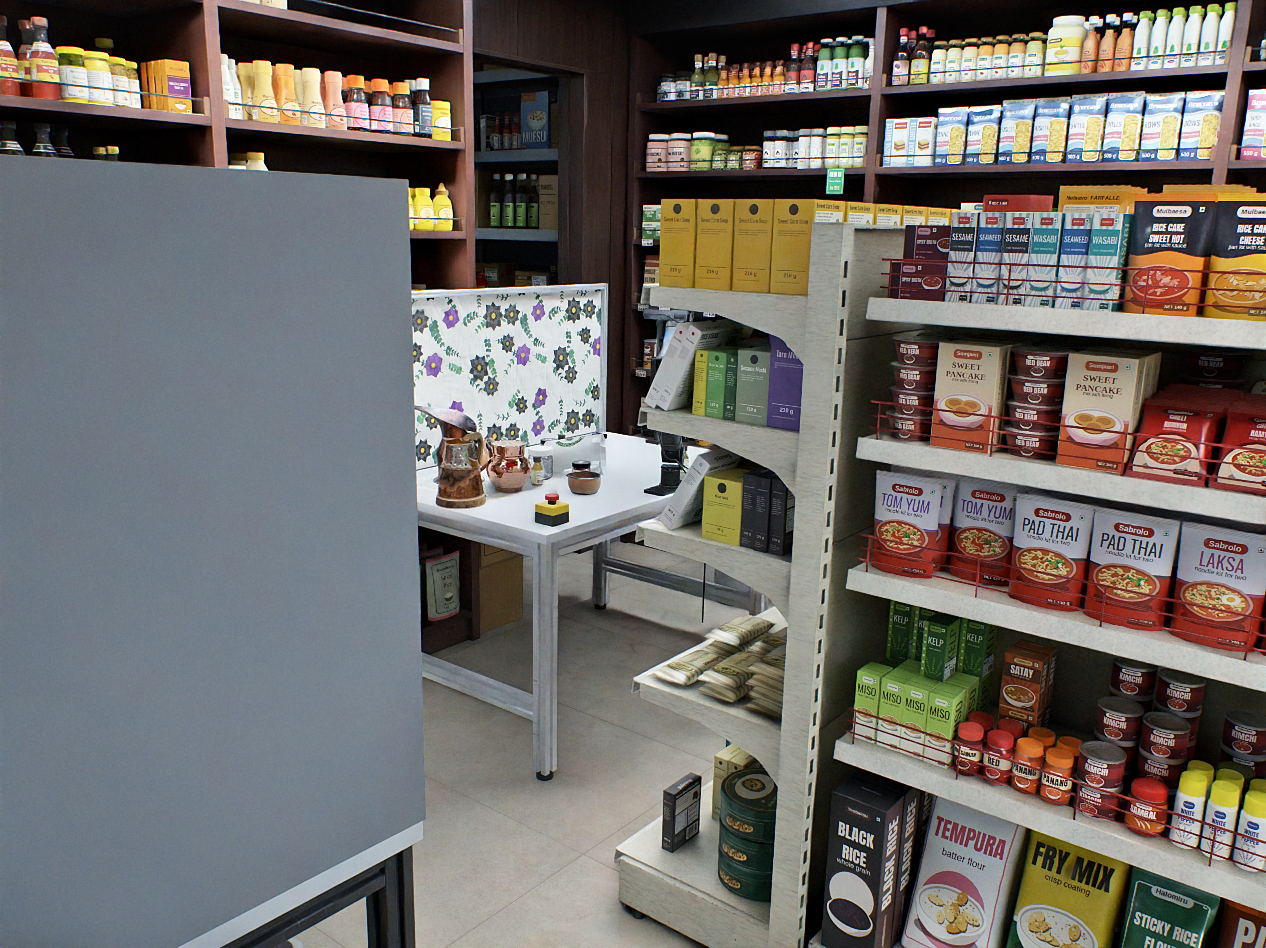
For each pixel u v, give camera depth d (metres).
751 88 4.416
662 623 4.188
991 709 2.185
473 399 3.626
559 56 4.403
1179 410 1.636
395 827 1.323
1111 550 1.699
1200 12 3.388
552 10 4.329
